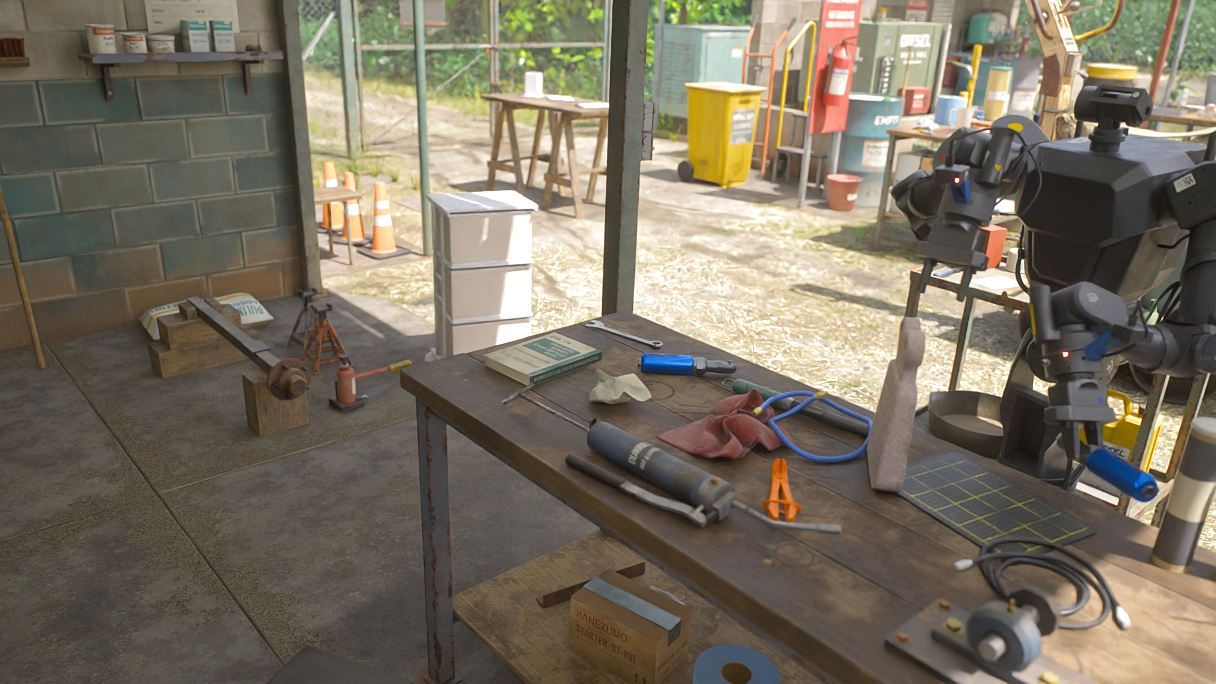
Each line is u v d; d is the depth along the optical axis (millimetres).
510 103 7132
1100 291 1503
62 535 2826
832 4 6932
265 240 4840
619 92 2753
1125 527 1493
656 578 2368
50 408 3633
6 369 3968
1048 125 4429
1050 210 1747
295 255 4977
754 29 8779
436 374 1973
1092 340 1490
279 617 2502
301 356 4222
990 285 2959
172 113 4345
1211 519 3171
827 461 1660
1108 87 1658
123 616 2483
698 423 1791
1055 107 4386
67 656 2331
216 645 2389
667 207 7407
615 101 2775
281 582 2646
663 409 1849
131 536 2834
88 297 4350
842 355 4493
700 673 1775
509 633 2147
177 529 2878
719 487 1452
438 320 4065
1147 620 1269
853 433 1779
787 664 2082
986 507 1529
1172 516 1362
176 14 4224
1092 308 1489
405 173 8319
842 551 1399
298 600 2573
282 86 4650
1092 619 1267
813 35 8243
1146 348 1547
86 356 4132
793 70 9213
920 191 1709
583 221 6864
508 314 3928
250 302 4542
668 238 6485
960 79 9867
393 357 4250
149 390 3822
